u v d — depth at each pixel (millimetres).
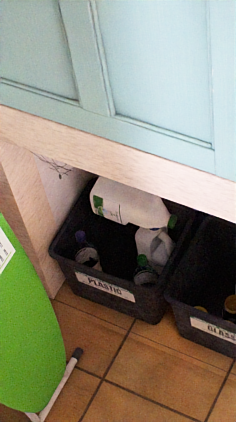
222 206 1702
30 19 1534
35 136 1845
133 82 1537
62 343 2363
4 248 2055
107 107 1624
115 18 1416
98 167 1820
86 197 2583
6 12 1552
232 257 2565
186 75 1446
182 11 1322
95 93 1605
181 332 2508
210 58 1368
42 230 2438
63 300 2674
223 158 1571
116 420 2418
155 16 1363
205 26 1324
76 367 2534
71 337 2594
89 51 1507
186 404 2420
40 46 1587
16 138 1895
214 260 2624
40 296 2227
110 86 1580
